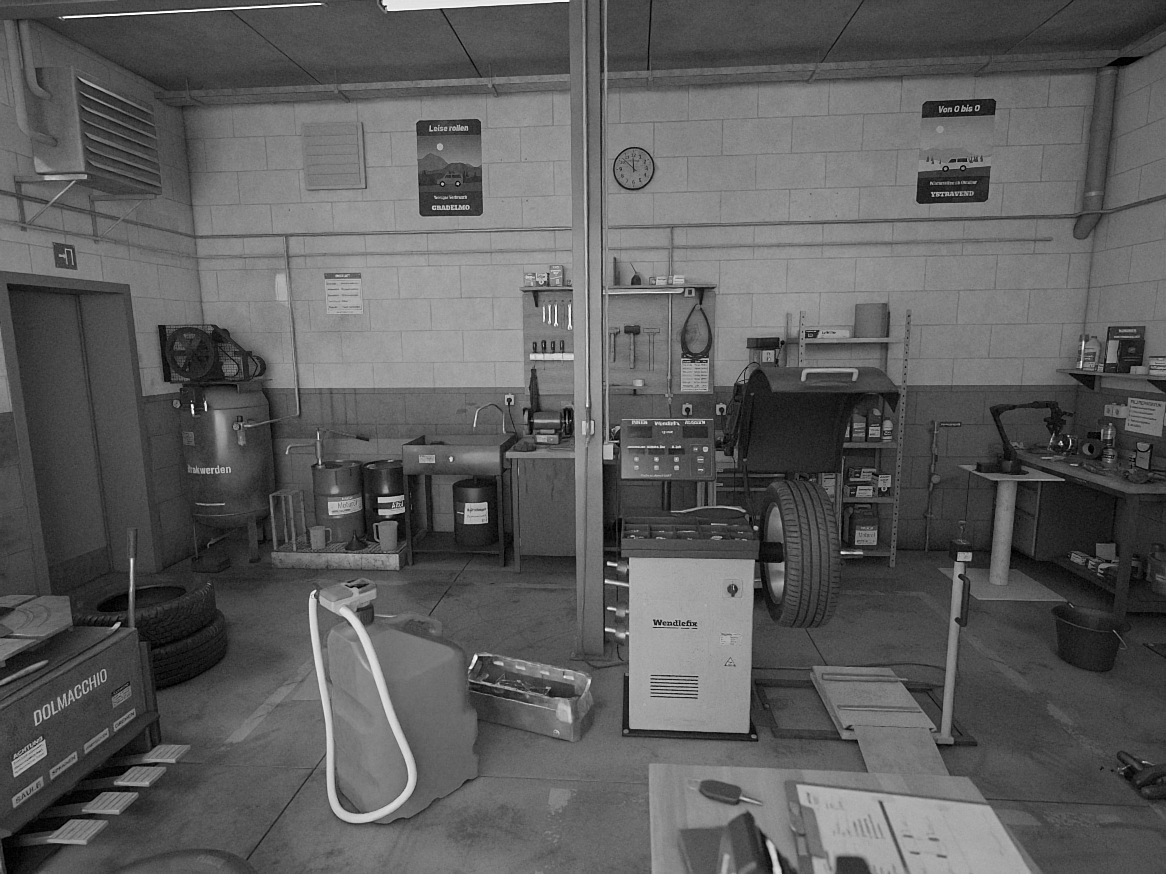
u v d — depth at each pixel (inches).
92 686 87.37
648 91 182.77
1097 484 147.21
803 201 183.95
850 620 148.42
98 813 89.92
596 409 124.55
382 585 172.59
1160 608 139.98
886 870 35.35
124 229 172.05
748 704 104.61
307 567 185.46
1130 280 166.08
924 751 98.35
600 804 90.60
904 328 187.05
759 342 173.89
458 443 200.73
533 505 176.42
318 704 116.31
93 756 86.72
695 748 102.73
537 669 114.84
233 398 184.03
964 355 186.87
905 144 179.55
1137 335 159.64
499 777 96.71
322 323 200.63
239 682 124.12
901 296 185.77
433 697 88.88
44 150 138.60
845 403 122.57
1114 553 164.46
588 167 117.83
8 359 139.98
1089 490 167.05
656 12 145.36
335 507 190.49
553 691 114.26
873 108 178.80
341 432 205.59
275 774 97.61
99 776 95.13
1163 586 143.73
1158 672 124.36
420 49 162.61
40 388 162.15
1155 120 158.24
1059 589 165.22
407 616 93.42
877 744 99.65
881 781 42.61
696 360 192.48
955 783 42.35
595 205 118.75
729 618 102.61
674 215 187.35
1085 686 119.67
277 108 191.71
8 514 140.36
